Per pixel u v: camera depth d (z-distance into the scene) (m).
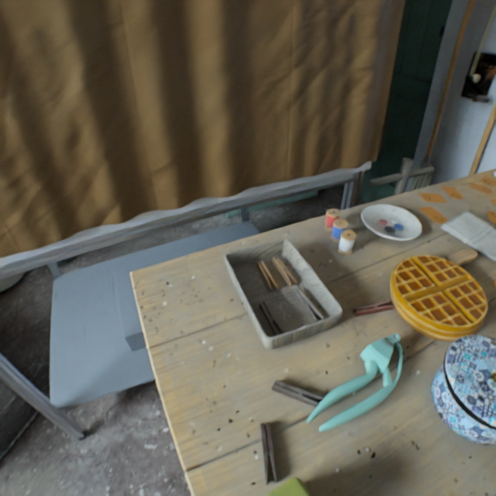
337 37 0.516
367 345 0.433
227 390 0.389
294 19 0.460
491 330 0.431
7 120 0.379
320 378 0.397
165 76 0.446
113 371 1.053
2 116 0.373
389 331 0.448
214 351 0.438
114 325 1.221
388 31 0.546
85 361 1.083
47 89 0.386
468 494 0.267
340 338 0.446
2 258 0.517
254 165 0.627
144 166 0.537
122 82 0.436
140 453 1.020
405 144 1.810
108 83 0.425
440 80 1.195
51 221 0.503
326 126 0.633
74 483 0.917
